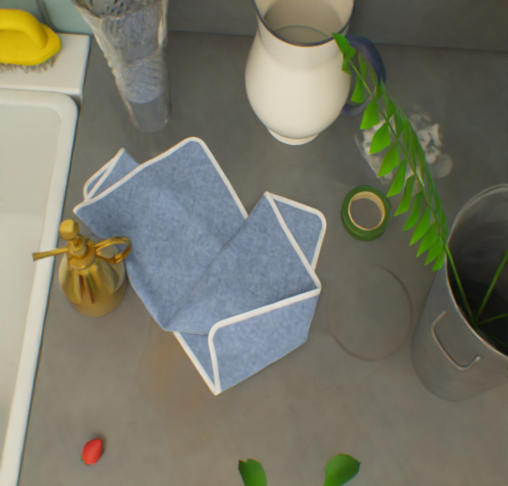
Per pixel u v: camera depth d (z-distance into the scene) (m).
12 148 1.086
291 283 0.846
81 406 0.801
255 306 0.822
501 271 0.729
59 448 0.785
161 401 0.803
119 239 0.771
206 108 0.941
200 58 0.970
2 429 1.154
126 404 0.802
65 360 0.821
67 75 1.003
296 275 0.851
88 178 0.905
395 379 0.810
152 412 0.799
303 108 0.813
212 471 0.775
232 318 0.815
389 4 0.906
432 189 0.538
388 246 0.869
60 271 0.807
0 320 1.221
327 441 0.786
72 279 0.782
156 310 0.826
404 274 0.856
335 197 0.893
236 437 0.788
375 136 0.443
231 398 0.804
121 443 0.787
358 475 0.773
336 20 0.824
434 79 0.955
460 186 0.897
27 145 1.075
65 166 0.952
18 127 1.037
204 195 0.892
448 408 0.798
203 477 0.773
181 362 0.819
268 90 0.813
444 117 0.934
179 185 0.892
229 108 0.941
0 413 1.163
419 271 0.857
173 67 0.965
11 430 0.827
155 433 0.790
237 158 0.914
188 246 0.862
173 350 0.824
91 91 0.952
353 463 0.776
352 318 0.836
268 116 0.839
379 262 0.861
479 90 0.948
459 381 0.699
